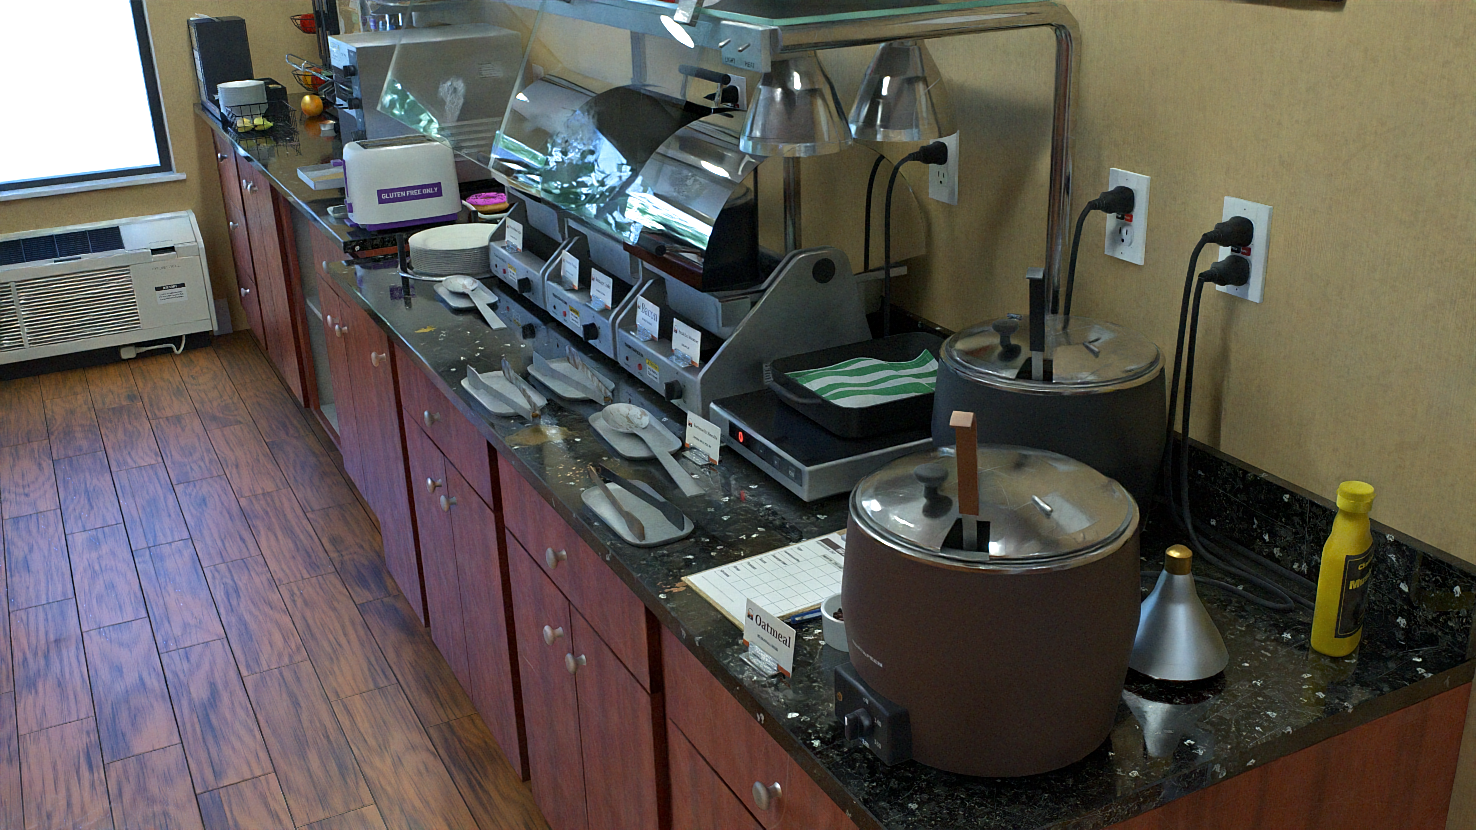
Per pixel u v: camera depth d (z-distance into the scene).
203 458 4.377
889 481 1.344
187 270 5.225
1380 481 1.565
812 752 1.377
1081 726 1.295
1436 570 1.497
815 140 1.790
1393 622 1.561
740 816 1.655
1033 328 1.603
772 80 1.798
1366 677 1.466
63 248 5.080
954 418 1.156
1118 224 1.850
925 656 1.261
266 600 3.509
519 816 2.678
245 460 4.351
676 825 1.868
